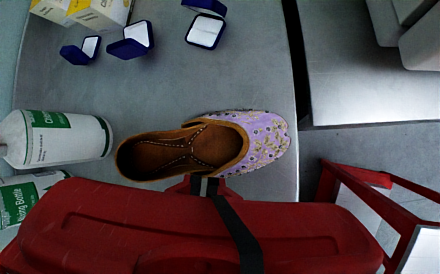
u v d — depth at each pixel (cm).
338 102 26.0
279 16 28.1
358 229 10.2
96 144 31.2
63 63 40.5
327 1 26.2
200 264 7.5
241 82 29.5
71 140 26.2
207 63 30.8
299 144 112.3
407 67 17.8
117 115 35.1
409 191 93.7
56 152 23.9
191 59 31.5
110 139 34.3
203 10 29.5
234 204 12.8
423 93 22.4
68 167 39.1
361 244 8.9
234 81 29.7
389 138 98.5
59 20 36.8
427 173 90.5
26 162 19.8
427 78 22.1
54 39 42.6
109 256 7.2
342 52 25.8
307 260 7.3
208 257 7.0
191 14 31.8
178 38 32.2
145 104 33.5
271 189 28.1
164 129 32.5
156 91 33.0
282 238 10.2
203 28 30.1
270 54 28.4
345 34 25.6
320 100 26.6
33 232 6.8
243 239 8.0
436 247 18.6
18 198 24.3
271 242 10.1
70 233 7.7
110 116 35.6
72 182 11.6
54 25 43.2
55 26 42.9
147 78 33.6
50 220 8.0
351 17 25.3
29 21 36.5
